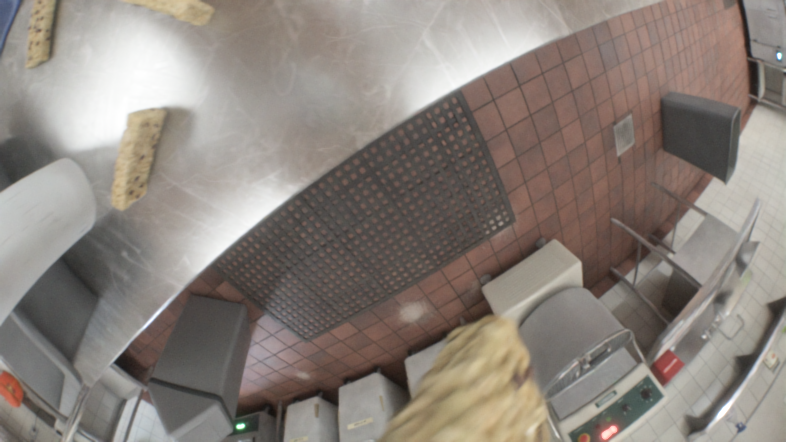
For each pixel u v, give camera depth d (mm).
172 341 976
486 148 1180
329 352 1694
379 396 1549
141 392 1324
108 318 243
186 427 678
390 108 199
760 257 795
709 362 832
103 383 1286
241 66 161
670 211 1750
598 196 1454
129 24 111
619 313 1618
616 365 964
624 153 1330
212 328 1145
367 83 186
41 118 106
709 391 710
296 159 205
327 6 151
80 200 150
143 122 132
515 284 1351
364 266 1393
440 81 193
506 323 57
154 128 150
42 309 123
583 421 868
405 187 1210
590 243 1651
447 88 197
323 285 1399
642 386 785
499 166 1240
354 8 156
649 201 1602
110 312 239
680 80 1098
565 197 1405
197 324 1126
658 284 1513
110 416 1189
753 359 482
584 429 834
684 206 1688
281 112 185
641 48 977
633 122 1227
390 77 187
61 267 177
